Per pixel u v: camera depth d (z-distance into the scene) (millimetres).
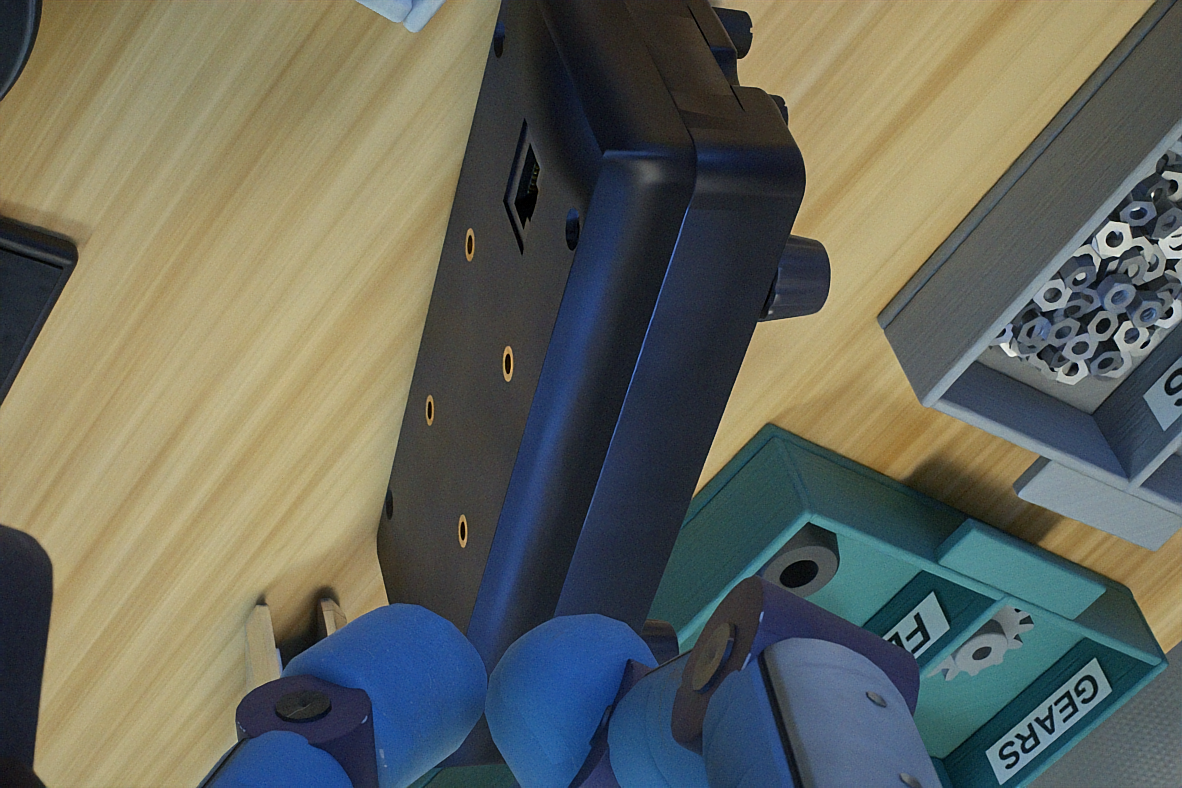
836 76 340
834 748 152
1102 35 348
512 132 304
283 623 404
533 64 294
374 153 327
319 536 389
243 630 403
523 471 302
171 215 325
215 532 380
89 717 410
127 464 362
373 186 332
